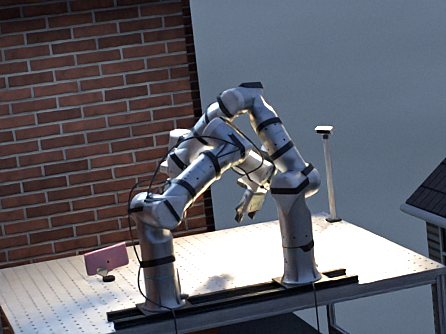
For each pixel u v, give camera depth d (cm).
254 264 512.8
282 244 464.9
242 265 513.3
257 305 455.3
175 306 447.3
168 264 446.0
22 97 568.5
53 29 568.7
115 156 585.5
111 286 502.6
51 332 447.4
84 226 585.5
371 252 511.4
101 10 574.2
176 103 591.1
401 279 472.4
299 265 461.9
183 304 450.5
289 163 465.4
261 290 469.9
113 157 585.3
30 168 574.0
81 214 584.2
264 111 467.8
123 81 581.9
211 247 551.0
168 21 584.6
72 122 577.1
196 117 827.5
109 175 585.8
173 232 599.3
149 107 587.3
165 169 506.5
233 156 453.5
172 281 447.7
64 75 573.0
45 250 581.3
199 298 462.6
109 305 474.7
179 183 442.2
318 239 544.0
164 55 586.2
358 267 490.2
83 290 501.2
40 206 577.8
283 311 460.1
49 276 530.6
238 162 456.7
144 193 448.9
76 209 583.2
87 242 586.9
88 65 575.8
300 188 455.8
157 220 434.7
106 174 585.3
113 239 590.6
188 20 817.0
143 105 586.3
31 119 571.1
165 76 587.7
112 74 579.8
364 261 498.4
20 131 570.3
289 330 672.1
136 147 588.0
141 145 588.6
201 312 450.3
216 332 613.0
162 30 584.3
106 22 575.7
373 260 498.3
